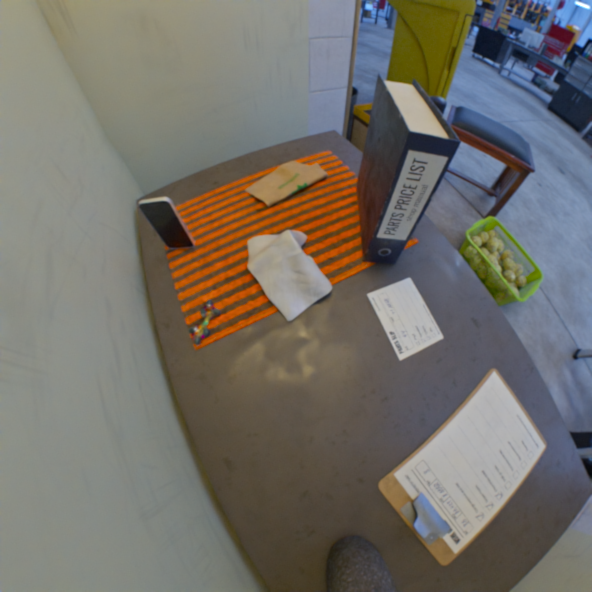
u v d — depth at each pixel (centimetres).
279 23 49.8
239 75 60.6
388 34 483.0
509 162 109.5
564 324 114.2
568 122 276.2
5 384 11.8
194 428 37.3
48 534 8.5
